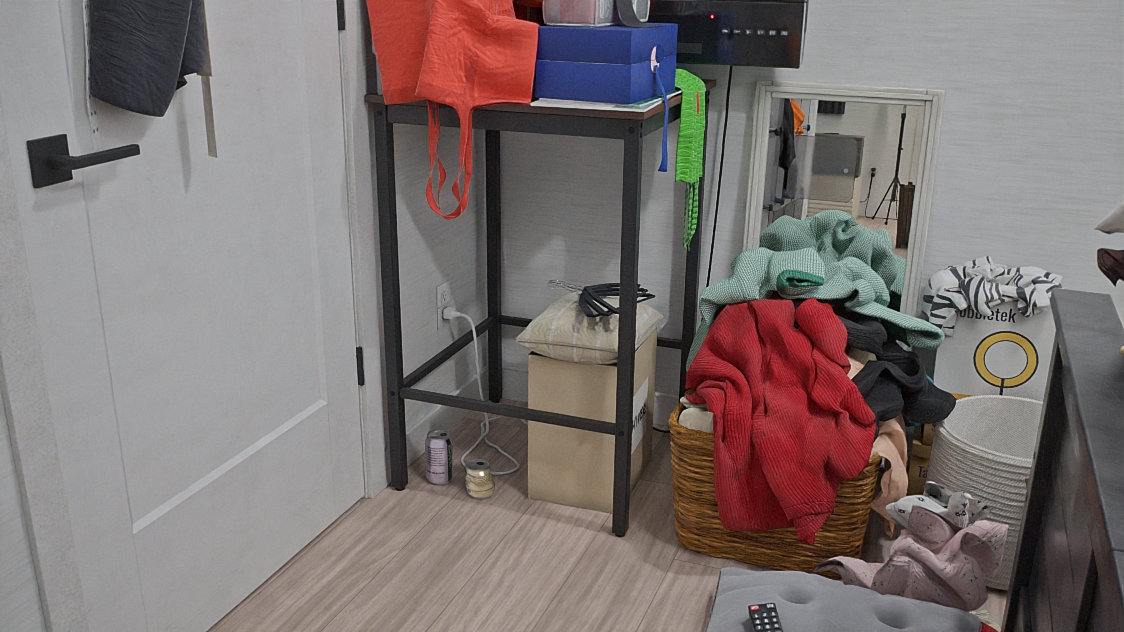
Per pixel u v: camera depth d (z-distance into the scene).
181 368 1.752
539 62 2.000
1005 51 2.218
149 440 1.700
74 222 1.483
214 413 1.850
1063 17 2.157
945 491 1.989
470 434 2.722
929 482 1.984
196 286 1.761
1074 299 1.587
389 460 2.449
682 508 2.172
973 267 2.298
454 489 2.440
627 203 2.000
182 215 1.706
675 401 2.750
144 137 1.602
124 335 1.617
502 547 2.202
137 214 1.609
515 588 2.059
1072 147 2.227
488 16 1.987
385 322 2.293
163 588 1.767
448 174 2.572
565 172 2.678
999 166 2.293
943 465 2.083
